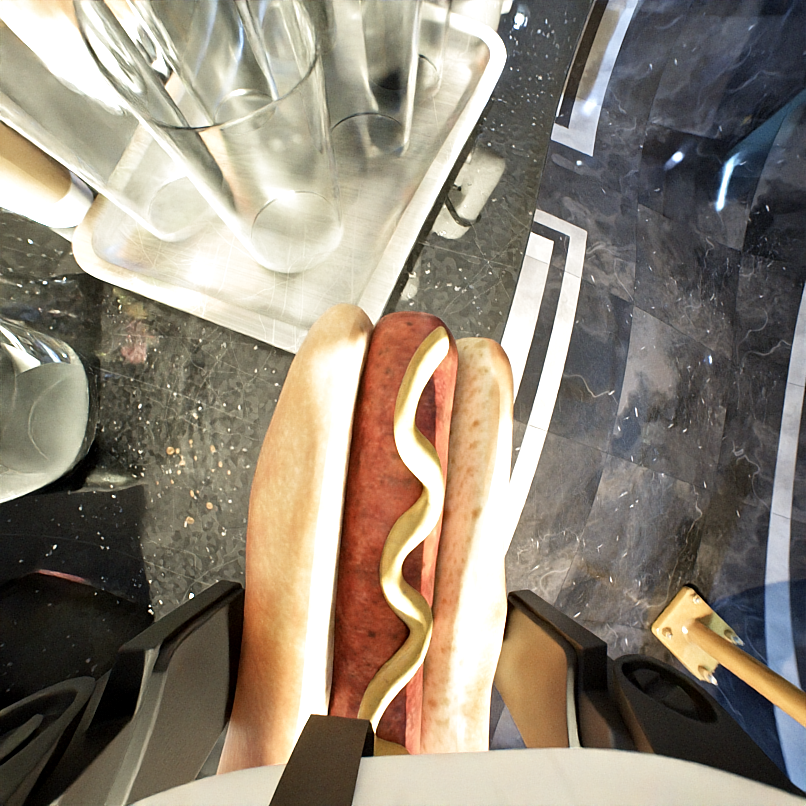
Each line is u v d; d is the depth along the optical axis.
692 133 1.338
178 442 0.176
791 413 1.129
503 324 0.191
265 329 0.168
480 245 0.198
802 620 1.009
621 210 1.243
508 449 0.075
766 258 1.241
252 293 0.185
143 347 0.183
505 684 0.068
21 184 0.167
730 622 0.998
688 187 1.289
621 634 0.984
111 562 0.163
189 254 0.189
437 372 0.073
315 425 0.066
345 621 0.061
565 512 1.052
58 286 0.188
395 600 0.057
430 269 0.194
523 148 0.213
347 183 0.198
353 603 0.061
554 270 1.176
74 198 0.185
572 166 1.270
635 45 1.408
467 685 0.059
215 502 0.172
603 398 1.111
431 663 0.065
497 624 0.067
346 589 0.063
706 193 1.287
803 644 0.998
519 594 0.078
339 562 0.066
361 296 0.172
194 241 0.190
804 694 0.762
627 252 1.207
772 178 1.305
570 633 0.052
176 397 0.179
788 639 0.998
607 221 1.227
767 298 1.210
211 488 0.173
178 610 0.053
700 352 1.155
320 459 0.063
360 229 0.193
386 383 0.071
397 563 0.059
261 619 0.058
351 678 0.055
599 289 1.173
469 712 0.057
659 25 1.424
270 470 0.069
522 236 0.200
